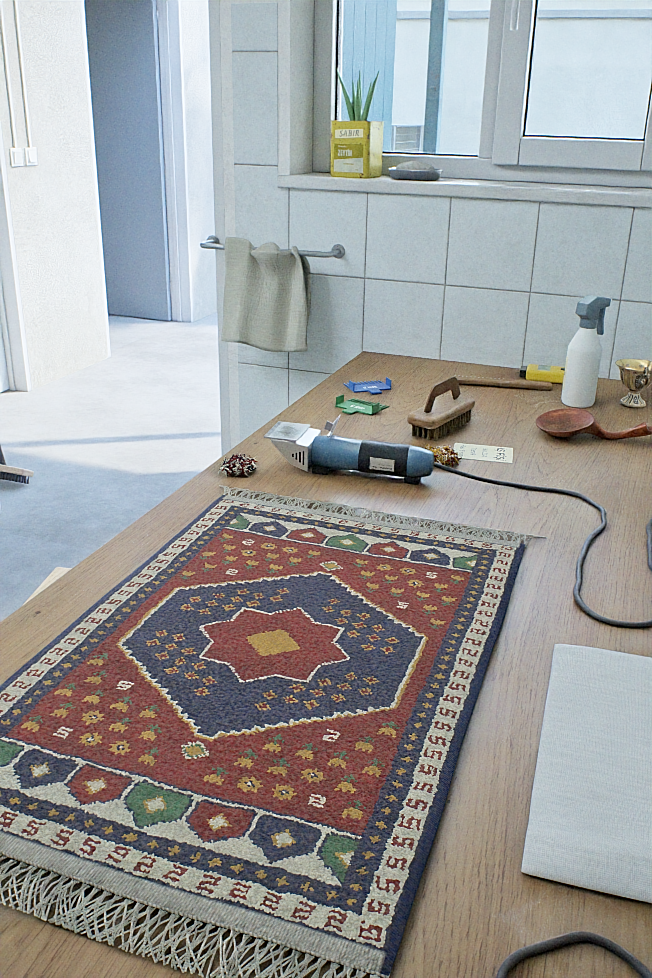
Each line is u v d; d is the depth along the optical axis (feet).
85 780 2.481
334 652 3.101
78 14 14.499
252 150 6.860
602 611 3.457
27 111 13.670
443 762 2.587
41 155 14.206
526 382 6.237
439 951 2.030
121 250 19.702
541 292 6.507
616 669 3.051
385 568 3.682
